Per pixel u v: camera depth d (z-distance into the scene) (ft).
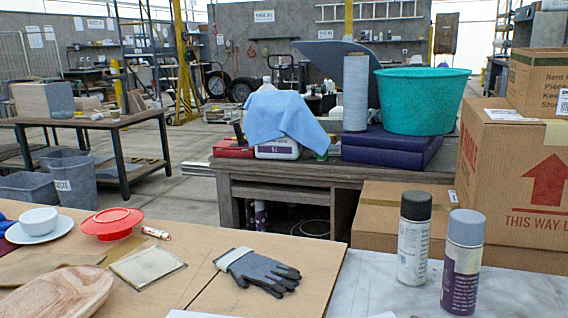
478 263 2.344
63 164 11.301
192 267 2.974
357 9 27.568
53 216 3.476
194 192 12.465
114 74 21.033
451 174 4.658
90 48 29.991
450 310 2.466
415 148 4.675
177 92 22.654
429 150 4.835
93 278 2.688
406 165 4.790
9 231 3.452
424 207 2.593
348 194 6.525
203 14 45.796
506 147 2.919
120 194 12.508
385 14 27.108
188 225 3.647
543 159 2.872
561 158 2.835
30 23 25.240
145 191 12.691
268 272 2.758
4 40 23.722
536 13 16.864
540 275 2.858
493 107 3.497
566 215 2.940
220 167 5.623
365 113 5.062
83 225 3.373
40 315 2.445
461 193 3.815
